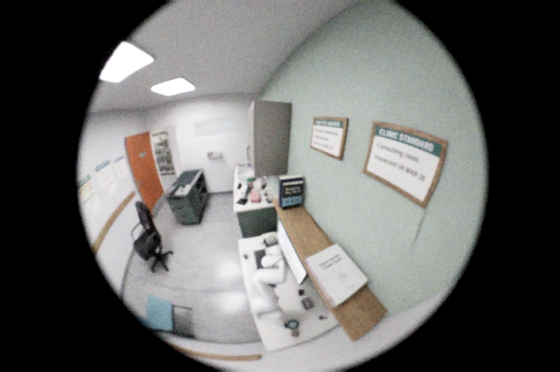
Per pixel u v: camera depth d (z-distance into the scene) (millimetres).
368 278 318
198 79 1136
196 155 2503
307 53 574
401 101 206
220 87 1732
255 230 1703
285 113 944
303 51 606
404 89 179
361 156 409
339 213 549
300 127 851
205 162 2661
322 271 386
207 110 2197
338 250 481
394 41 106
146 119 1521
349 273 356
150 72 415
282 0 161
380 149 312
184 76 892
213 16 194
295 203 871
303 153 854
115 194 651
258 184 2084
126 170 1024
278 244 1161
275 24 381
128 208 964
